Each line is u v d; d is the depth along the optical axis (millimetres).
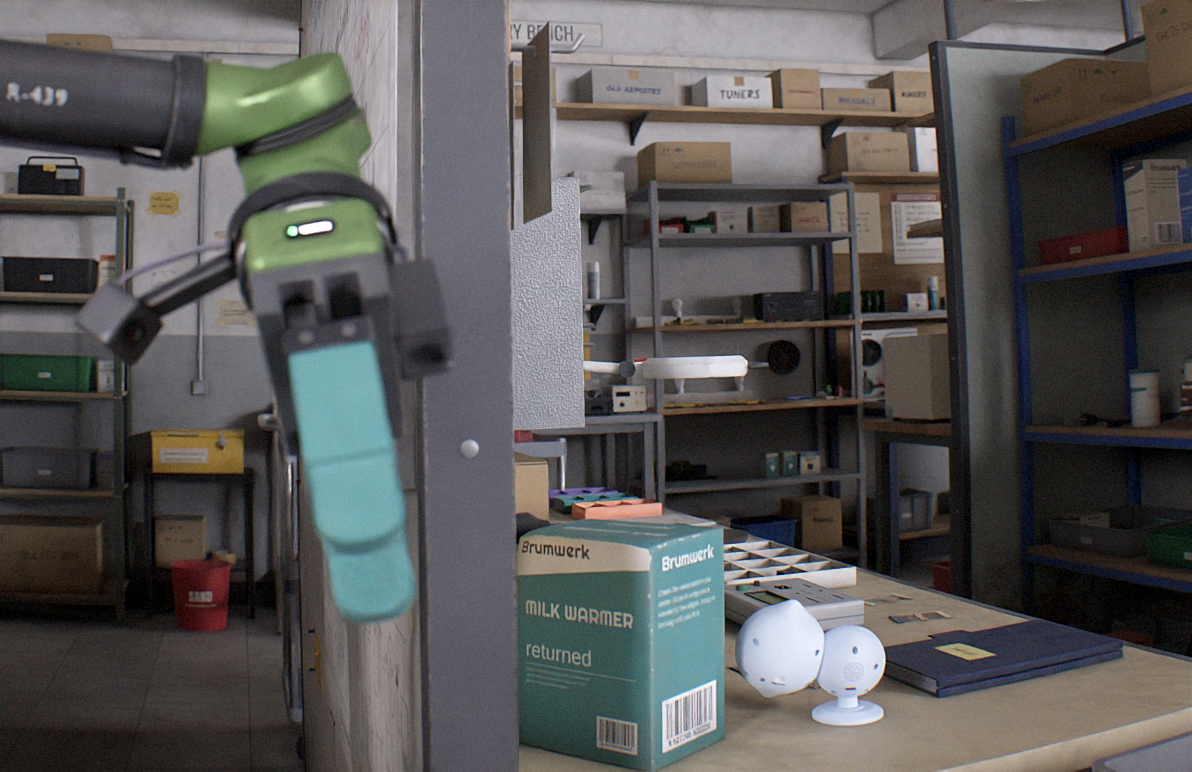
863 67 6182
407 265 476
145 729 3234
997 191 3544
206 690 3700
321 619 1727
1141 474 3422
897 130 6089
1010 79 3628
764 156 6007
